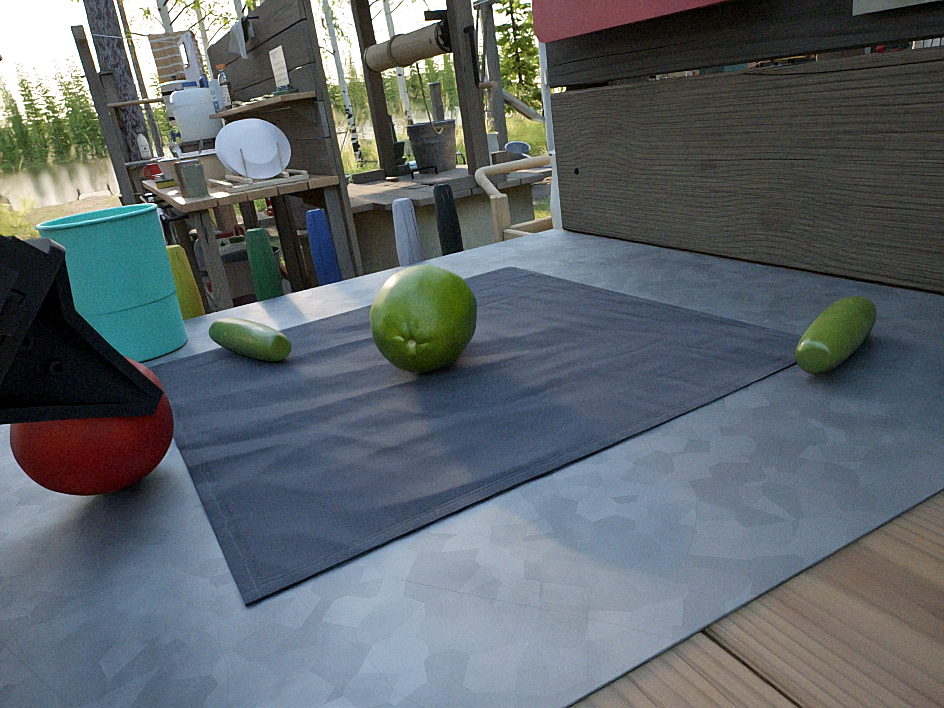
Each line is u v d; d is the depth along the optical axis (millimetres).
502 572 219
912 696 160
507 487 263
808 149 441
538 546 229
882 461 248
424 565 228
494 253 649
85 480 278
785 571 202
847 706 160
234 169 2376
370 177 3596
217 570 241
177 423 366
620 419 302
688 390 320
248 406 374
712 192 520
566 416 311
